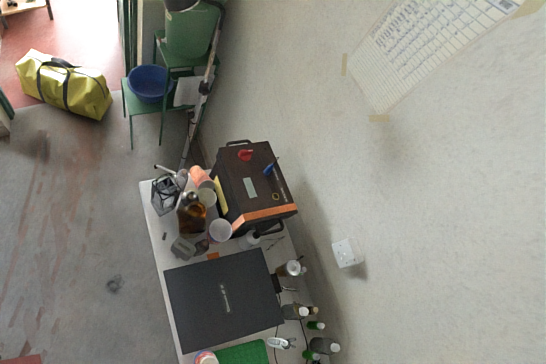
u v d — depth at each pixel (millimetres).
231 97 1419
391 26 509
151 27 1479
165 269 1030
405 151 561
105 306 1643
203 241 930
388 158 614
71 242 1761
